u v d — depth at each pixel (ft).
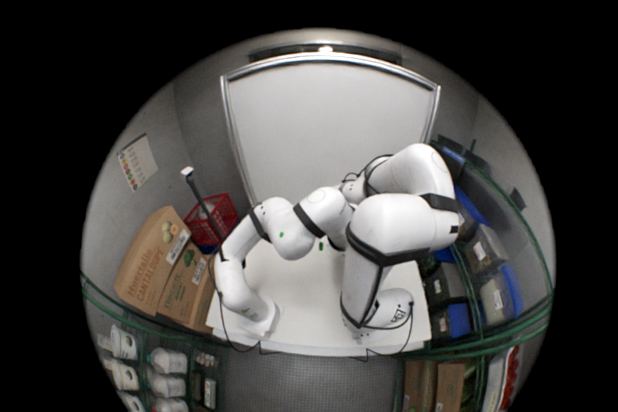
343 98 1.034
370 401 2.760
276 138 1.642
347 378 3.216
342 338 1.550
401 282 1.927
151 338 1.535
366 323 0.713
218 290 0.846
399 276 1.980
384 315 0.813
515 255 0.882
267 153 1.867
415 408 1.719
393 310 0.822
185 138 1.688
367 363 3.426
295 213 0.737
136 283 0.926
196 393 1.972
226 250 1.026
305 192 2.587
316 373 3.314
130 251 0.976
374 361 3.442
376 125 1.341
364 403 2.742
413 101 0.768
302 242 0.787
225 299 0.864
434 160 0.357
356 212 0.476
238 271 1.030
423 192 0.446
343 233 0.924
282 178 2.319
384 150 1.684
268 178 2.307
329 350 1.485
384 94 0.835
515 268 0.886
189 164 2.402
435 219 0.392
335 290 1.874
